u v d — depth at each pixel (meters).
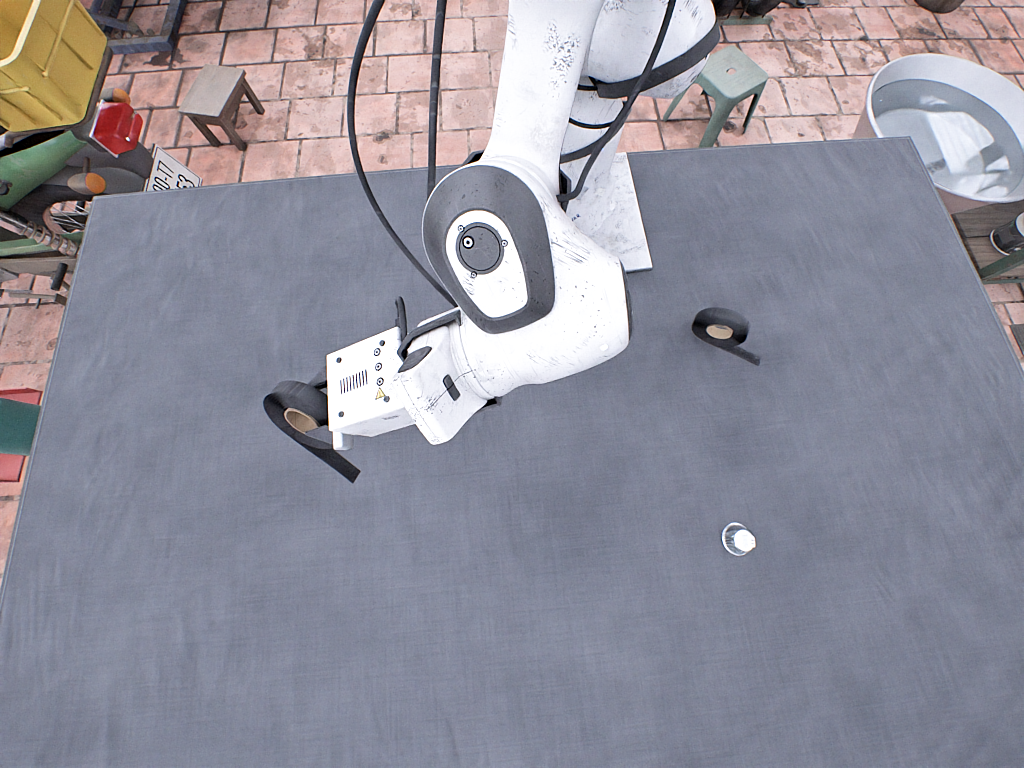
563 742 0.554
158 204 0.810
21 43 0.690
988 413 0.690
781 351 0.722
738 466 0.664
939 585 0.612
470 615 0.600
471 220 0.240
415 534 0.632
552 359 0.295
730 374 0.709
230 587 0.609
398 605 0.603
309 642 0.588
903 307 0.748
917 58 1.166
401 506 0.644
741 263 0.774
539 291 0.259
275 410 0.426
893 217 0.807
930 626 0.595
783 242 0.788
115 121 0.979
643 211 0.807
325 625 0.595
